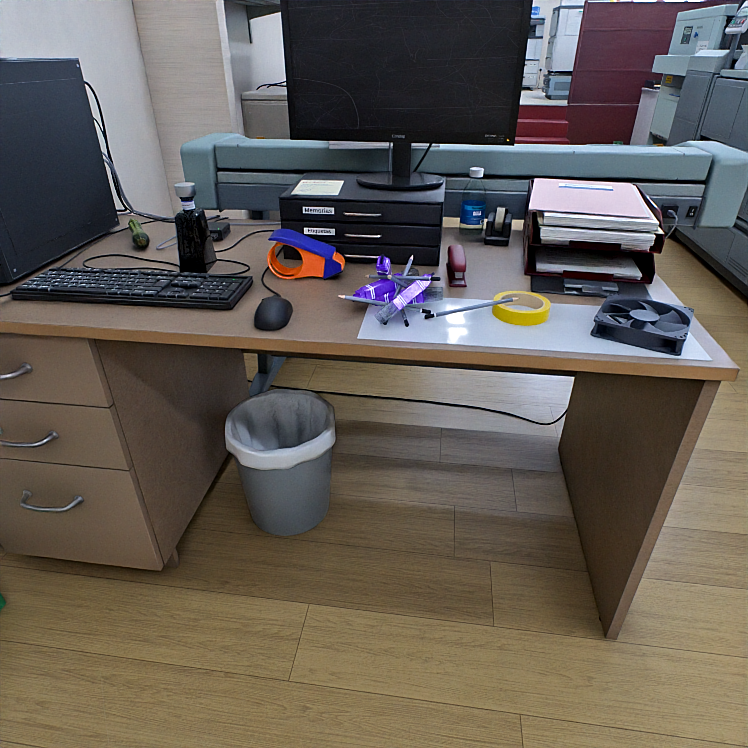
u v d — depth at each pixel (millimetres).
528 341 887
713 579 1362
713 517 1542
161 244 1332
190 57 2256
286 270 1162
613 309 972
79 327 944
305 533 1493
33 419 1100
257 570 1387
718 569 1388
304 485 1388
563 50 7201
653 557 1421
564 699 1111
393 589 1338
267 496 1392
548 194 1186
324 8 1095
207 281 1062
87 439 1108
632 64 6648
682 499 1603
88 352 989
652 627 1249
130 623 1260
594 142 7121
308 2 1095
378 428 1906
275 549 1445
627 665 1172
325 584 1351
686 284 3066
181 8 2167
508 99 1116
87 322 954
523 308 1000
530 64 9043
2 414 1105
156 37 2234
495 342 885
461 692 1123
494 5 1039
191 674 1157
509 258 1242
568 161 1396
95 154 1318
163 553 1316
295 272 1147
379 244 1309
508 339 894
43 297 1029
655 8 6332
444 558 1419
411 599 1313
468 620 1265
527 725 1068
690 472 1706
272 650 1203
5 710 1094
